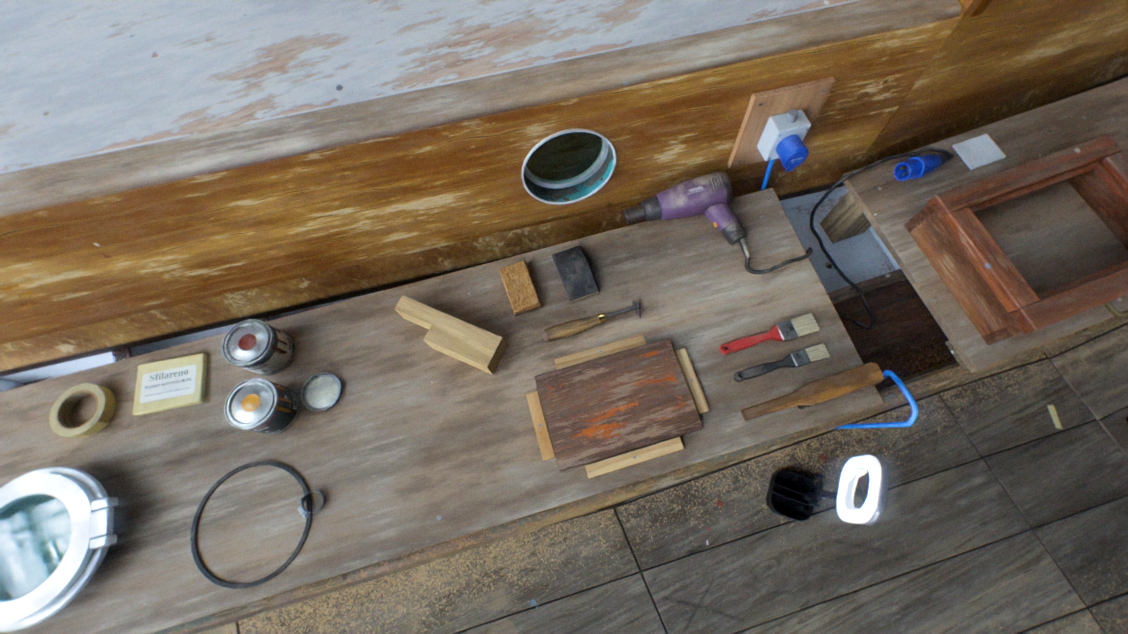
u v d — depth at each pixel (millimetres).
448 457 926
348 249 1072
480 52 858
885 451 1620
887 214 1097
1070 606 1457
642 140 992
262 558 870
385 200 965
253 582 853
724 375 974
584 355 982
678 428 919
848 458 1614
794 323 995
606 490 902
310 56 852
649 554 1522
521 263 1038
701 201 1042
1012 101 1298
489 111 840
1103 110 1189
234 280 1071
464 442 936
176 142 808
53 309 1012
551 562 1519
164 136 808
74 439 949
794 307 1022
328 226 992
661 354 970
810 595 1477
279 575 860
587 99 865
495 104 837
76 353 1131
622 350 985
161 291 1044
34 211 793
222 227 924
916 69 1002
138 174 794
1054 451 1612
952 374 1011
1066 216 1070
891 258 1347
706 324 1012
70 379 991
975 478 1586
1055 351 1730
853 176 1133
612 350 985
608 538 1540
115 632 834
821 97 987
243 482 916
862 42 902
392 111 828
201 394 966
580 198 1105
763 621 1455
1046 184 1002
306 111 825
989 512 1550
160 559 872
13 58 851
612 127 939
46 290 959
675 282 1046
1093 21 1110
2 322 1010
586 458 903
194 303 1104
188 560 871
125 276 977
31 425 960
